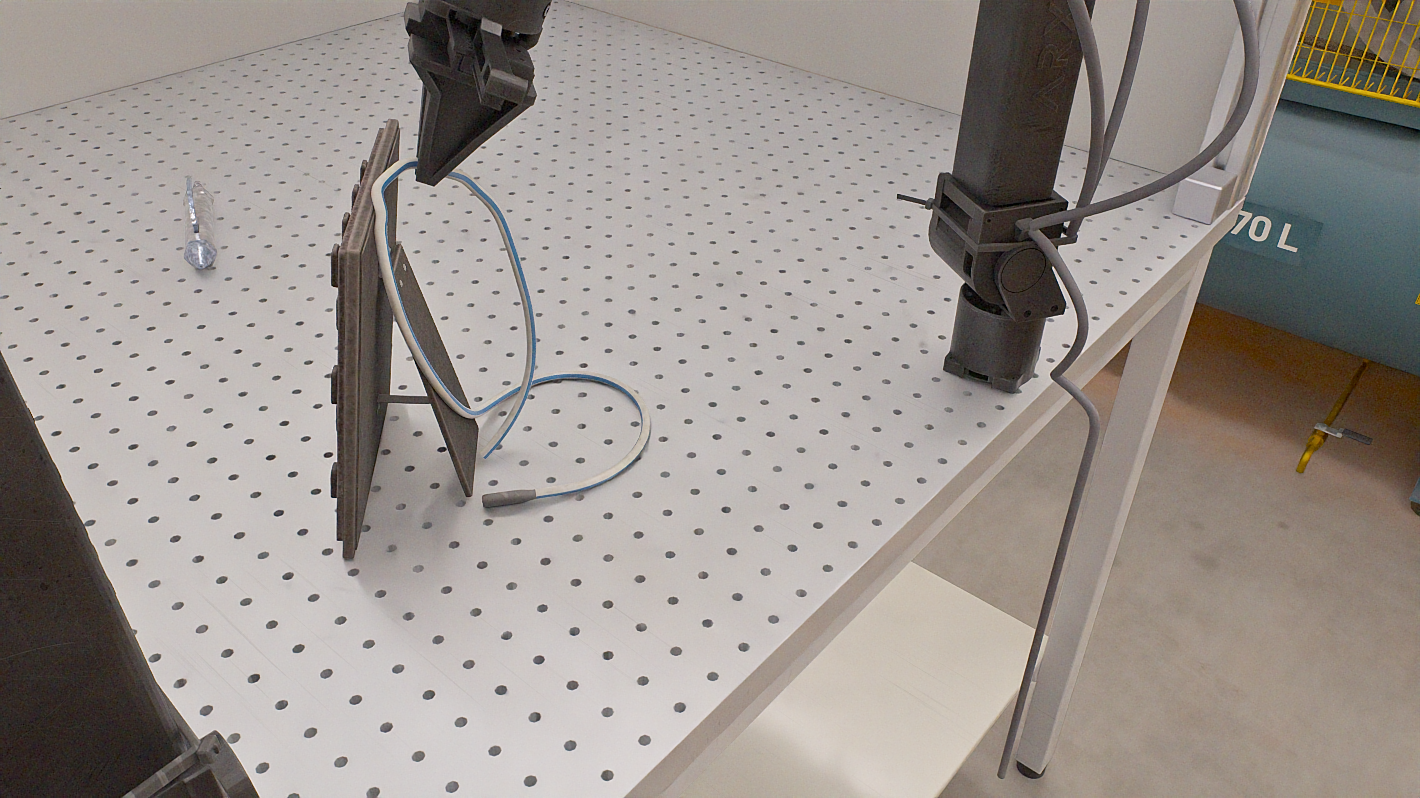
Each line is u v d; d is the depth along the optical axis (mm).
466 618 585
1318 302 1870
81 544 296
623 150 1084
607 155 1074
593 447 704
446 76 510
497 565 617
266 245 918
